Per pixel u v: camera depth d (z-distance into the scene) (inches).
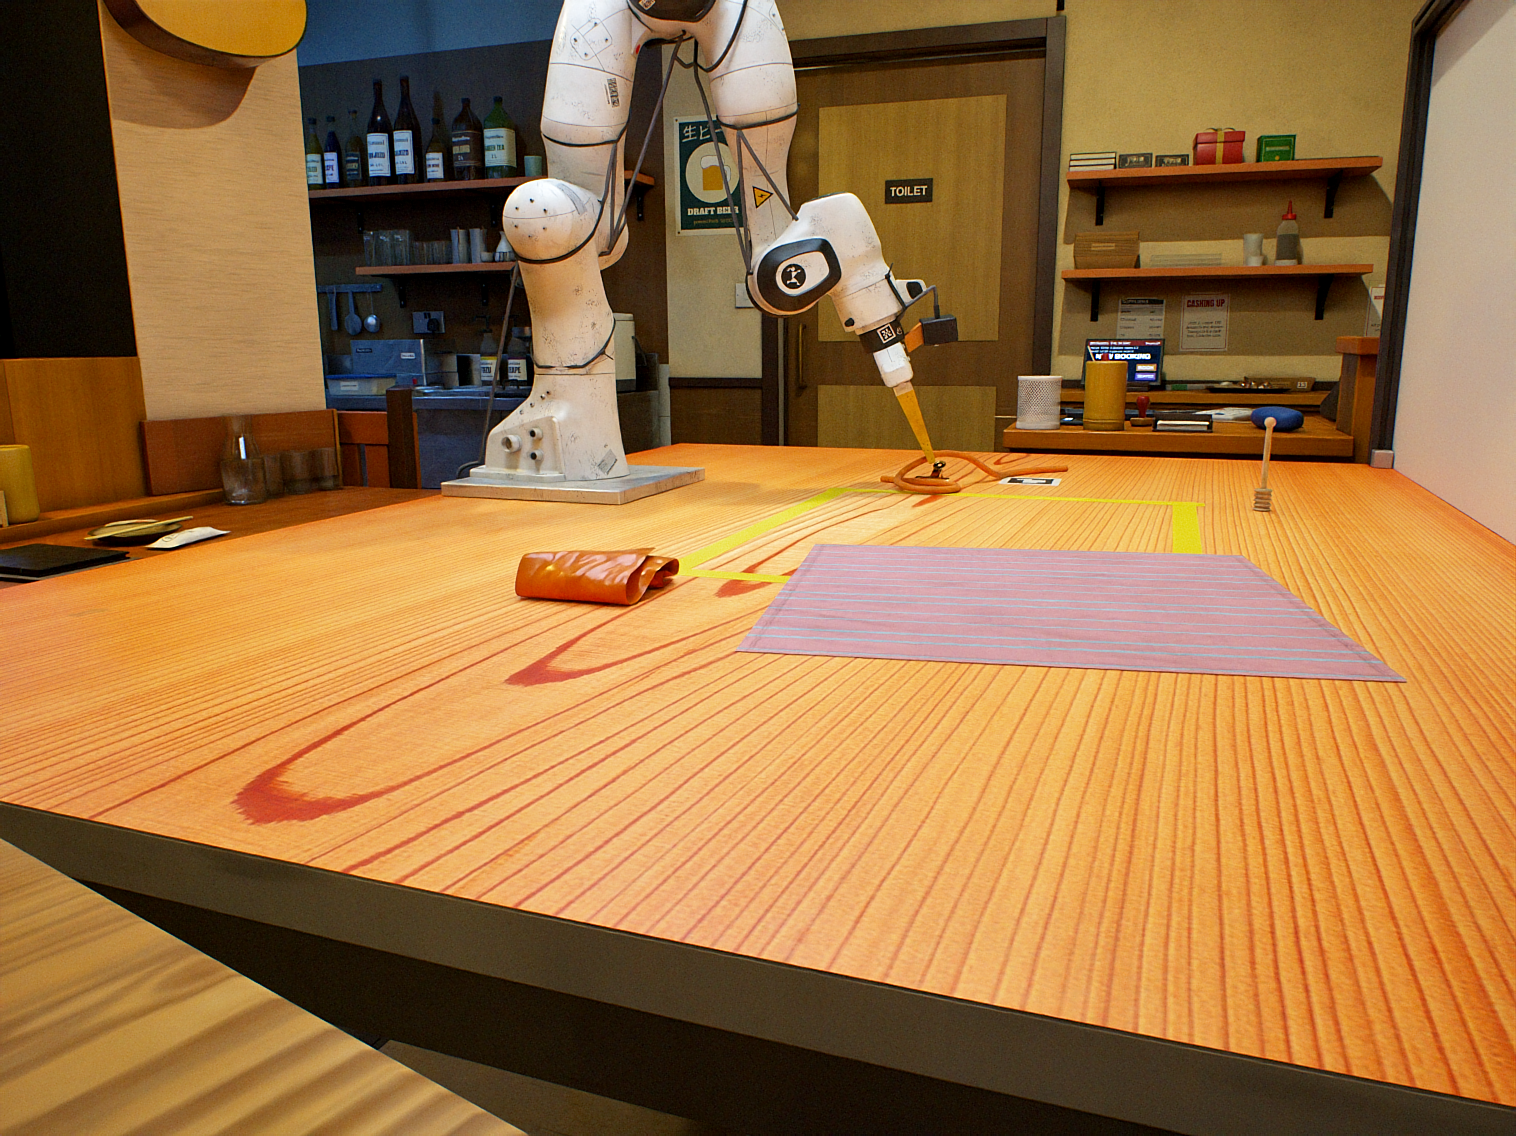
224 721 23.68
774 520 49.45
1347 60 130.70
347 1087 6.31
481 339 174.91
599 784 20.22
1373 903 15.73
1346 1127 12.20
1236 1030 12.87
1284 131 134.29
